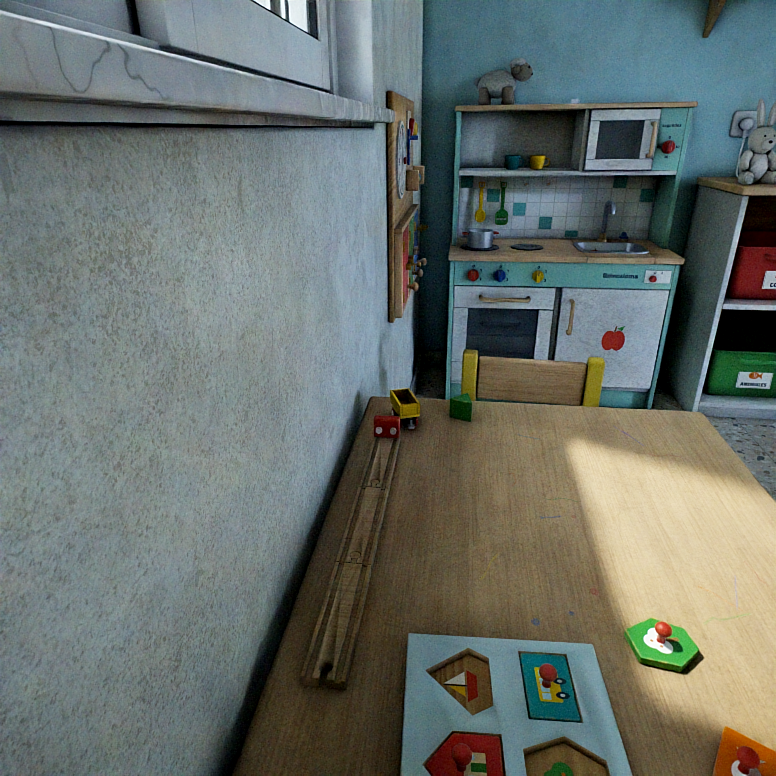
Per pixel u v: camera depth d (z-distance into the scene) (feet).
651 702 1.567
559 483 2.536
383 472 2.564
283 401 1.859
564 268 6.136
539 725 1.466
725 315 7.152
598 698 1.533
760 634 1.771
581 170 6.168
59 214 0.793
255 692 1.711
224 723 1.478
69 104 0.803
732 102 6.285
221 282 1.338
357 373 3.209
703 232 6.402
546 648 1.683
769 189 5.441
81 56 0.656
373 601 1.914
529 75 6.044
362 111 2.396
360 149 2.998
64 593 0.839
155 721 1.122
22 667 0.762
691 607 1.874
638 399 6.733
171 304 1.111
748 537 2.189
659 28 6.101
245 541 1.571
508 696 1.542
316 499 2.372
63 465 0.824
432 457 2.750
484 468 2.655
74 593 0.861
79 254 0.838
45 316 0.775
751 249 5.857
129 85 0.751
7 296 0.709
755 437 6.129
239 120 1.400
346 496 2.465
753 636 1.765
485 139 6.700
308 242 2.073
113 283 0.923
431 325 7.817
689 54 6.159
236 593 1.521
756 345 7.171
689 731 1.490
